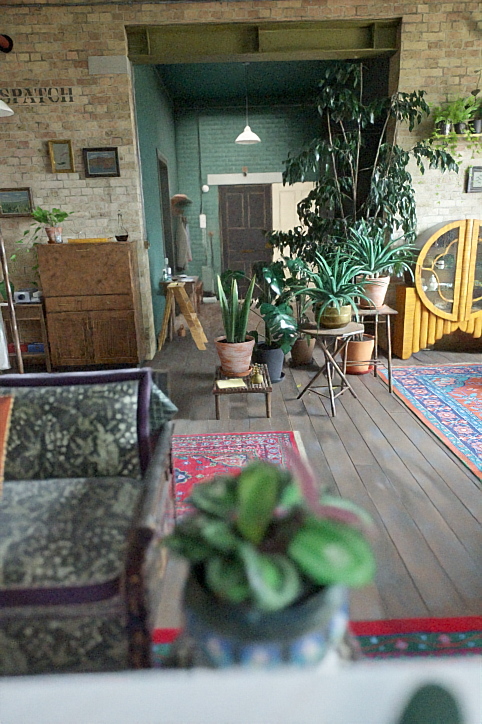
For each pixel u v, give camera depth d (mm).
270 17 4537
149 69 5973
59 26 4517
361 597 1911
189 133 8673
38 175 4858
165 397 2043
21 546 1492
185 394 4268
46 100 4678
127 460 1968
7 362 3455
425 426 3455
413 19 4566
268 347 4489
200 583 1109
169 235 7619
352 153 4871
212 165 8824
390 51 4721
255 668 860
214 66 6864
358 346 4554
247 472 1060
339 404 3922
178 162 8796
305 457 3056
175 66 6810
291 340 4056
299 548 884
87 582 1399
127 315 4799
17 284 5135
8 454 1922
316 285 3730
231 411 3848
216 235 9152
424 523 2360
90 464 1944
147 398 2010
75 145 4792
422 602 1876
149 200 5623
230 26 4606
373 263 3947
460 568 2051
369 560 851
